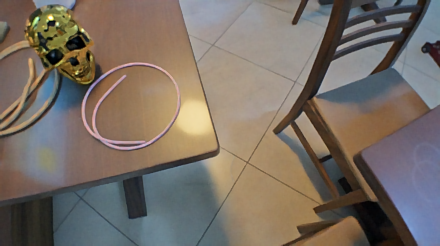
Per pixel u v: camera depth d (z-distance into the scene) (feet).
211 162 3.685
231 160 3.697
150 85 1.381
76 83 1.402
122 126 1.254
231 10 5.438
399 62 4.663
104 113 1.295
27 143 1.210
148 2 1.771
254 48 4.834
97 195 3.451
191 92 1.353
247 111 4.119
